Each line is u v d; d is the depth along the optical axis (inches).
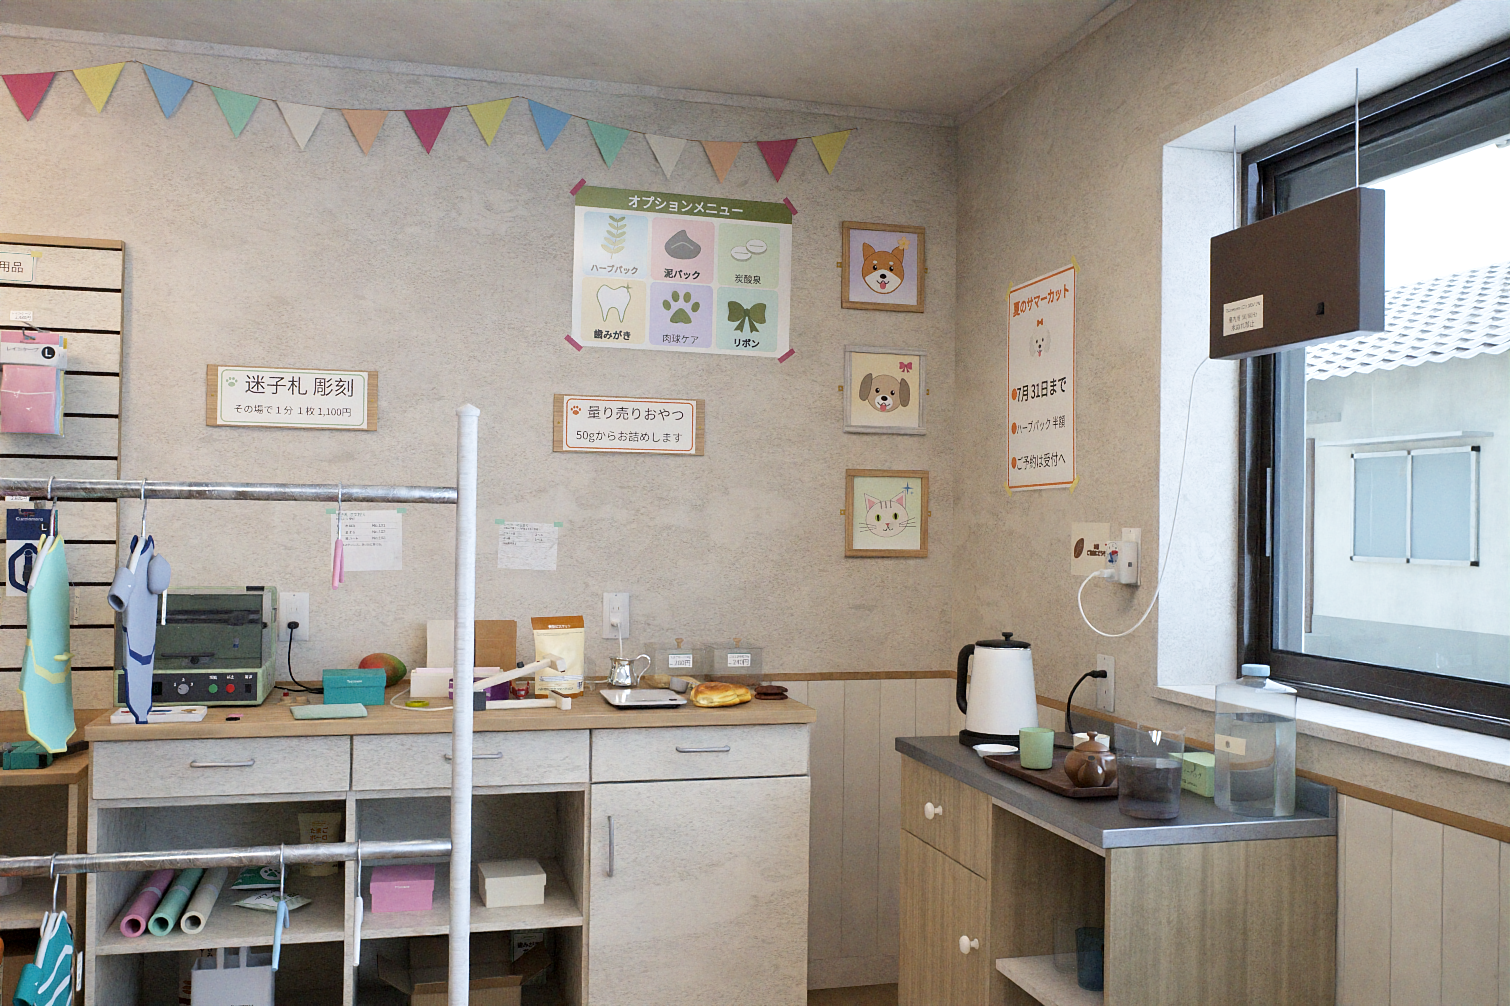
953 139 146.80
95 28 123.21
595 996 113.40
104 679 123.35
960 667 115.84
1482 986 73.72
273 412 127.86
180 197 126.17
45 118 123.18
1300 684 101.89
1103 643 114.60
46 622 58.60
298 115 128.67
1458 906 75.53
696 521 138.95
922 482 144.88
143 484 61.13
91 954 103.91
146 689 61.40
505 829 133.08
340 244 129.93
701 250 139.22
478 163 133.42
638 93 137.22
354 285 130.24
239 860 62.25
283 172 128.60
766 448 140.98
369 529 130.35
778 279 141.34
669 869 115.14
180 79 125.94
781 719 116.63
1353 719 88.42
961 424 144.60
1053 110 125.10
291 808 127.84
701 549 139.07
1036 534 127.07
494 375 133.68
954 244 146.73
